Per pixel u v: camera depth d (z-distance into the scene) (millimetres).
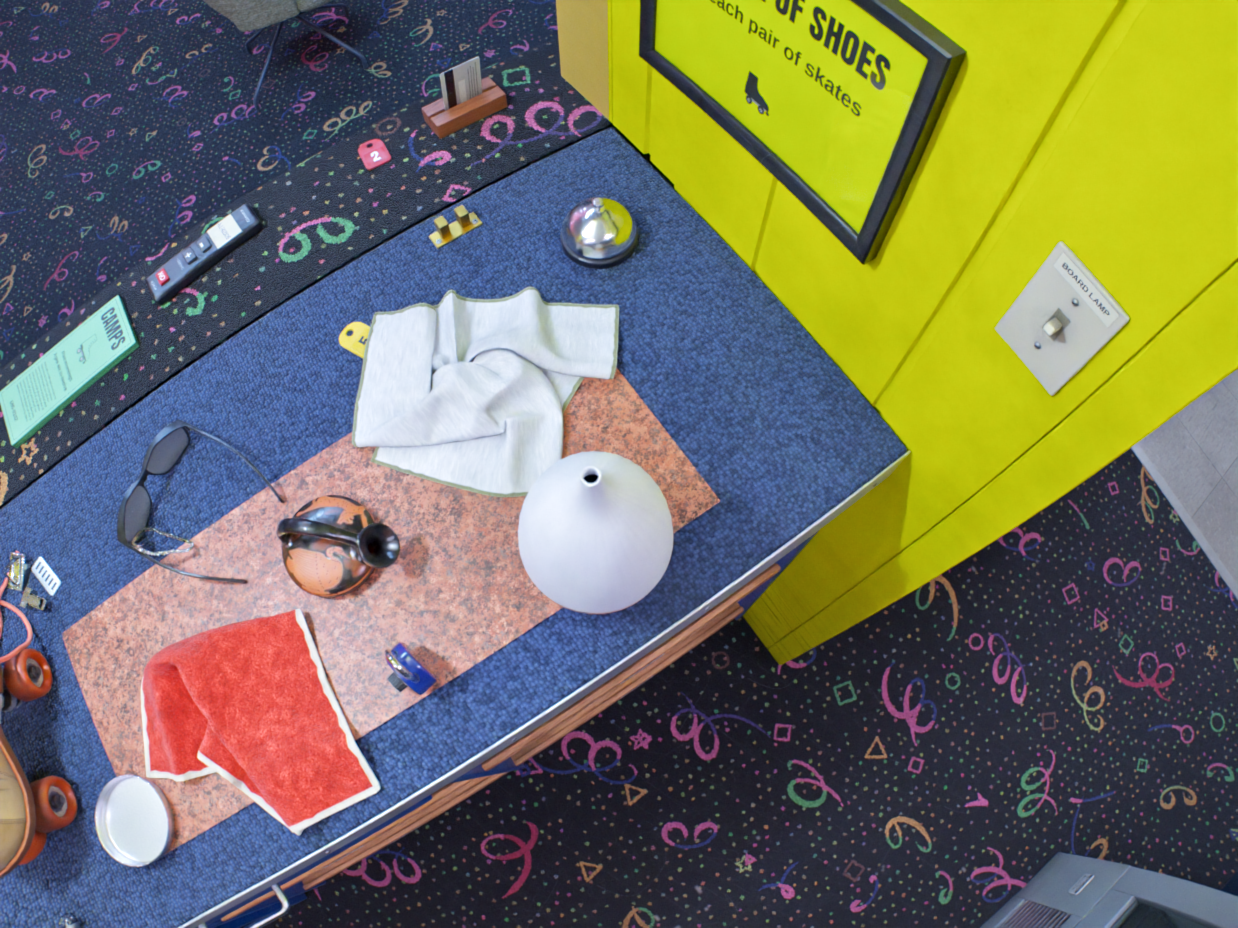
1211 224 315
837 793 1558
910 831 1518
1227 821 1473
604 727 1620
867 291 656
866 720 1618
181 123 2343
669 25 642
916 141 470
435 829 1532
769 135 627
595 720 1626
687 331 781
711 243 823
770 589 1416
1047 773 1549
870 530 917
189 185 2217
